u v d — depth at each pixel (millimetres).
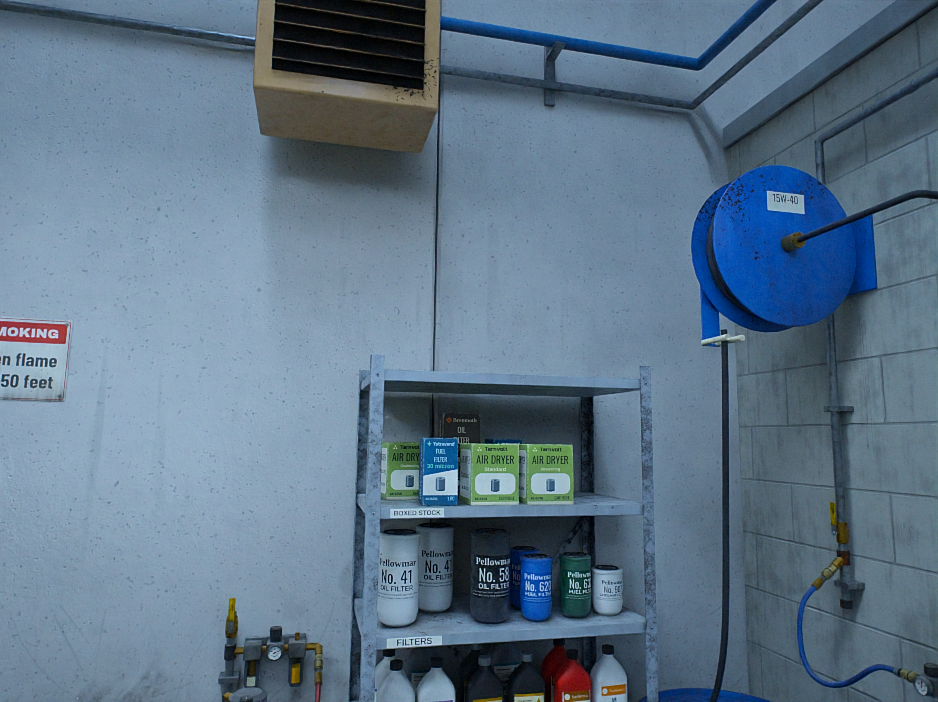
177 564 2081
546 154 2568
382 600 1848
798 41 2935
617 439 2491
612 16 2719
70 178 2147
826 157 2225
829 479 2152
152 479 2094
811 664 2193
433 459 1863
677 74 2760
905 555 1869
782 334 2396
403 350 2338
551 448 1951
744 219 1936
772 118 2504
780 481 2373
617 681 1960
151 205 2196
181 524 2098
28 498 2006
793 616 2282
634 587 2434
